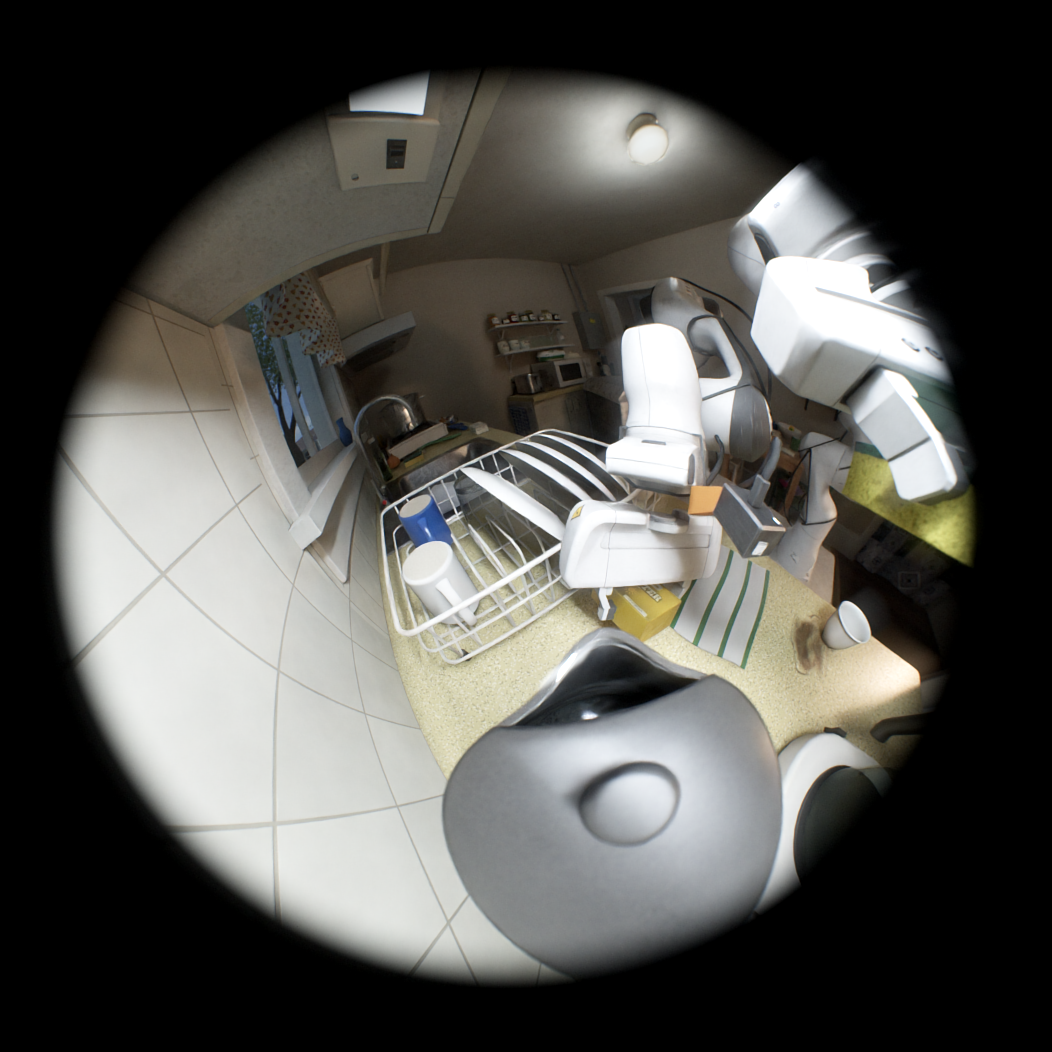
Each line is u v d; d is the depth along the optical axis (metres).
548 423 1.914
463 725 0.213
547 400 1.797
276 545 0.151
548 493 0.515
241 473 0.105
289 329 0.179
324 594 0.219
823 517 0.161
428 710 0.234
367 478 0.833
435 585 0.274
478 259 1.053
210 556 0.052
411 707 0.237
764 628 0.156
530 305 1.580
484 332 1.594
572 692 0.091
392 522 0.652
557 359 1.713
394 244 0.487
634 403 0.177
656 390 0.149
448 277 1.093
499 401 2.023
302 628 0.140
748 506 0.077
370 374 1.338
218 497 0.069
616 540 0.200
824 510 0.156
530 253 1.058
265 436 0.146
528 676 0.259
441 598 0.287
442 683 0.269
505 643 0.306
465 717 0.223
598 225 0.520
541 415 1.839
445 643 0.240
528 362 1.938
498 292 1.379
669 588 0.289
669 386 0.139
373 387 1.413
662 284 0.171
